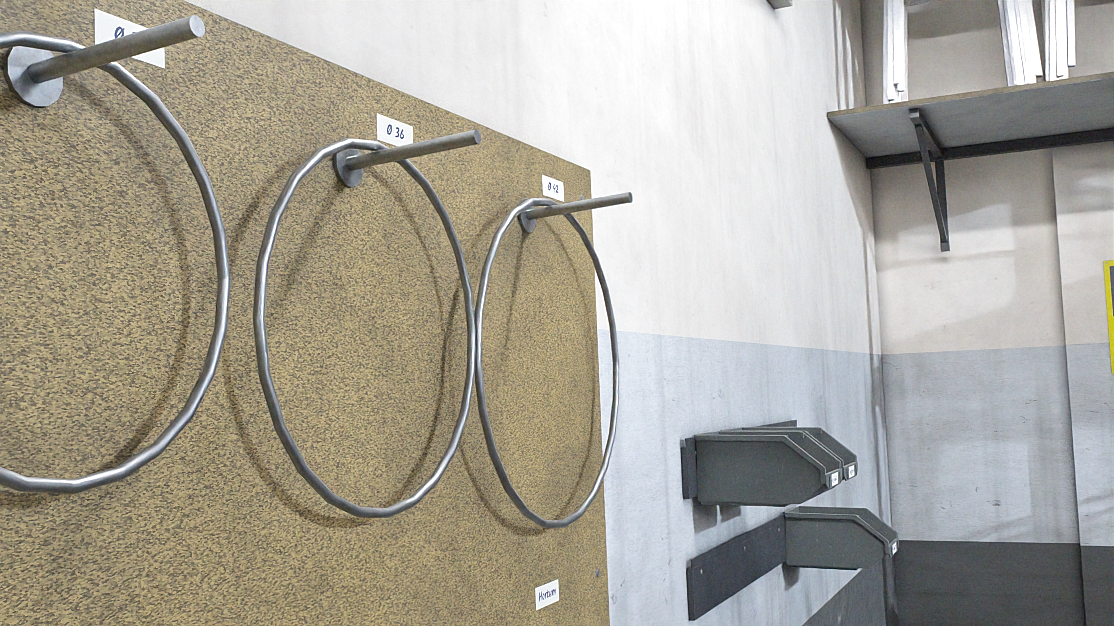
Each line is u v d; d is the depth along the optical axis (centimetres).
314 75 107.0
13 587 73.3
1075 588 396.6
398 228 118.7
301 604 100.0
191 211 90.6
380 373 113.8
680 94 218.4
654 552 188.4
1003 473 408.4
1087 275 394.2
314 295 104.7
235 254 95.1
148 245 86.1
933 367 420.4
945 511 416.2
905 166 428.1
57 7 79.7
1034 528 403.1
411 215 121.3
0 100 74.9
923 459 420.4
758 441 203.0
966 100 342.1
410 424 118.3
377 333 113.8
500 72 147.6
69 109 80.1
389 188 117.7
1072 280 396.2
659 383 196.3
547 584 145.7
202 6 96.3
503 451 137.1
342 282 108.9
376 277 114.3
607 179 180.1
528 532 141.8
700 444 207.6
